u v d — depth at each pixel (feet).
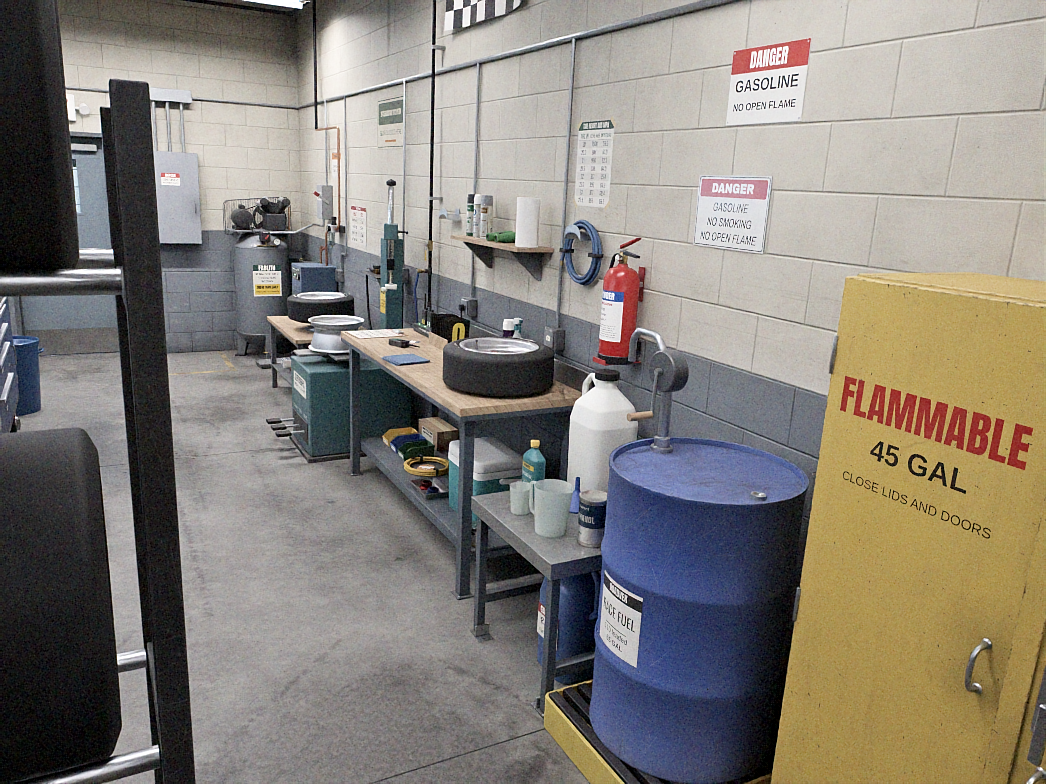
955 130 6.718
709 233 9.451
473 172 15.039
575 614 9.630
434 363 13.499
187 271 26.098
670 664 7.491
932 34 6.831
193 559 12.580
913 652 5.657
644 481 7.610
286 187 26.908
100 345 25.806
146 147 2.997
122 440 17.851
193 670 9.798
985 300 5.001
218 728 8.803
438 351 14.462
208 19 24.629
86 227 24.821
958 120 6.689
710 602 7.230
